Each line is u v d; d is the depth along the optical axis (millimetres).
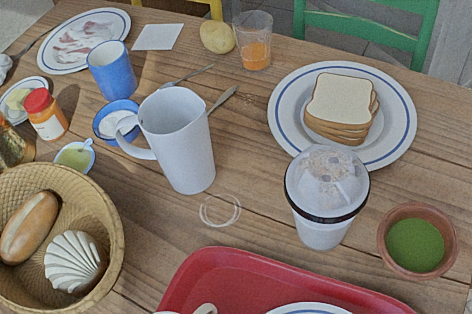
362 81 664
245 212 555
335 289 471
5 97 688
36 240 479
